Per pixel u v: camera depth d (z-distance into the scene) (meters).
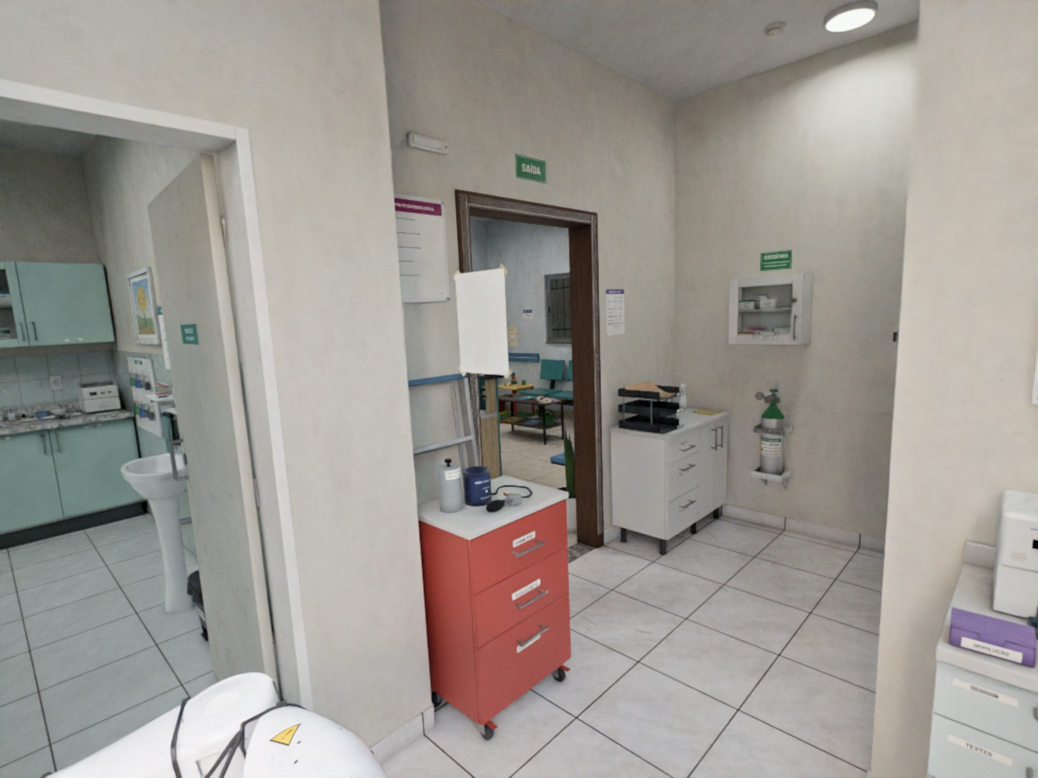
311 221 1.608
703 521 3.966
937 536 1.505
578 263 3.375
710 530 3.803
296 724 0.447
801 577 3.105
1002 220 1.324
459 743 2.010
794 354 3.565
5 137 4.027
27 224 4.344
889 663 1.633
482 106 2.617
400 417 1.885
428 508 2.095
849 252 3.268
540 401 6.419
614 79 3.352
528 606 2.094
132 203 3.603
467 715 2.014
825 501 3.557
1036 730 1.033
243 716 0.468
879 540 3.362
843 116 3.193
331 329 1.679
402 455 1.903
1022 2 1.249
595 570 3.294
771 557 3.363
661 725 2.054
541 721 2.101
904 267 1.472
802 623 2.663
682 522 3.514
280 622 1.728
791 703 2.138
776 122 3.447
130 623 2.928
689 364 4.092
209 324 1.700
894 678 1.629
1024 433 1.350
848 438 3.411
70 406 4.600
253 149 1.478
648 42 3.005
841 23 2.818
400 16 2.265
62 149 4.346
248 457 1.686
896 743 1.650
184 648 2.679
